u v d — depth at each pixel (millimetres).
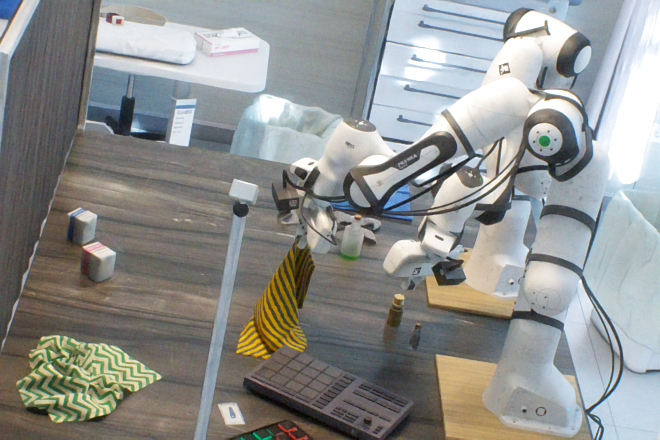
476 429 3280
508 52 3469
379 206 3182
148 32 5241
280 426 3117
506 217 3758
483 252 3817
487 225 3564
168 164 4172
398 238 4036
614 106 6386
